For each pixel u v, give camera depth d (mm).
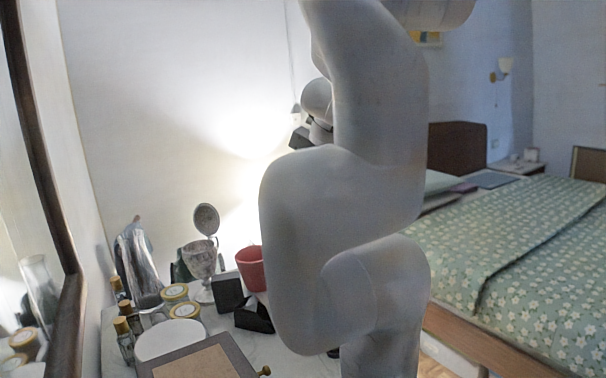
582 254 1369
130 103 1623
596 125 2822
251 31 1836
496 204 1986
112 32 1510
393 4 291
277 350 686
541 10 2975
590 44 2678
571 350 998
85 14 1433
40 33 921
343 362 395
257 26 1845
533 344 1127
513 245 1495
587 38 2685
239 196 2004
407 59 258
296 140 791
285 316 309
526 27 3051
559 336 1034
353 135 288
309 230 262
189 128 1791
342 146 303
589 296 1100
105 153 1613
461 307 1363
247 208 2043
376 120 275
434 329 1580
